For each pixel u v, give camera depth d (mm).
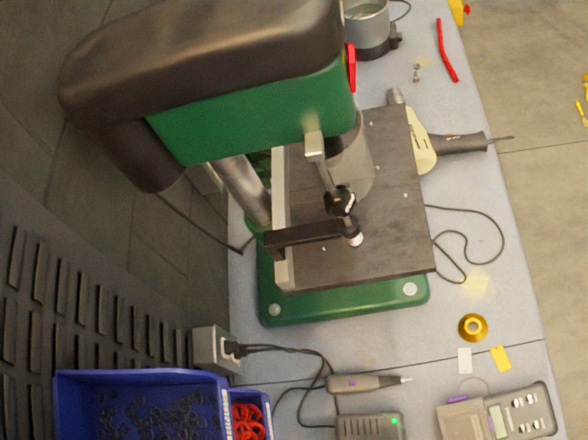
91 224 514
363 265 694
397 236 713
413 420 872
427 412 879
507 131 2161
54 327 394
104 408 402
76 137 493
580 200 1997
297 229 625
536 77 2308
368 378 876
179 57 386
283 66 423
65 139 466
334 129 541
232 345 744
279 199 707
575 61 2360
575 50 2397
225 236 1045
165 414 411
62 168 457
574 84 2287
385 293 957
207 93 427
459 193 1090
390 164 769
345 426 815
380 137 793
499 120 2190
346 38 1224
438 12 1368
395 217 727
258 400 543
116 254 569
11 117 352
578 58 2370
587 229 1937
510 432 814
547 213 1974
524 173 2061
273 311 934
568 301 1803
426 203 1081
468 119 1182
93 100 388
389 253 701
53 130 439
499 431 815
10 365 290
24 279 345
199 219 906
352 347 940
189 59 389
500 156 2102
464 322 946
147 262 660
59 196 446
